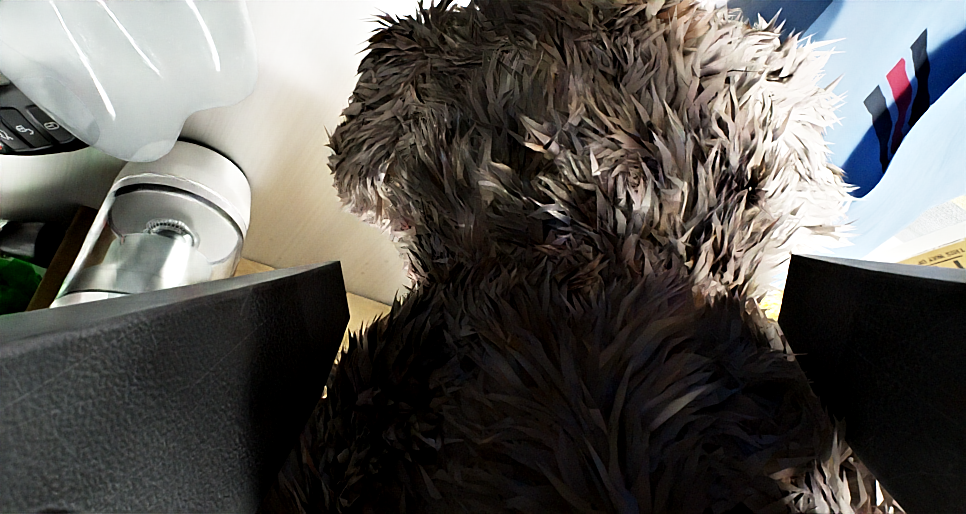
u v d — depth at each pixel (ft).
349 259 1.213
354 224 1.115
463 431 0.200
